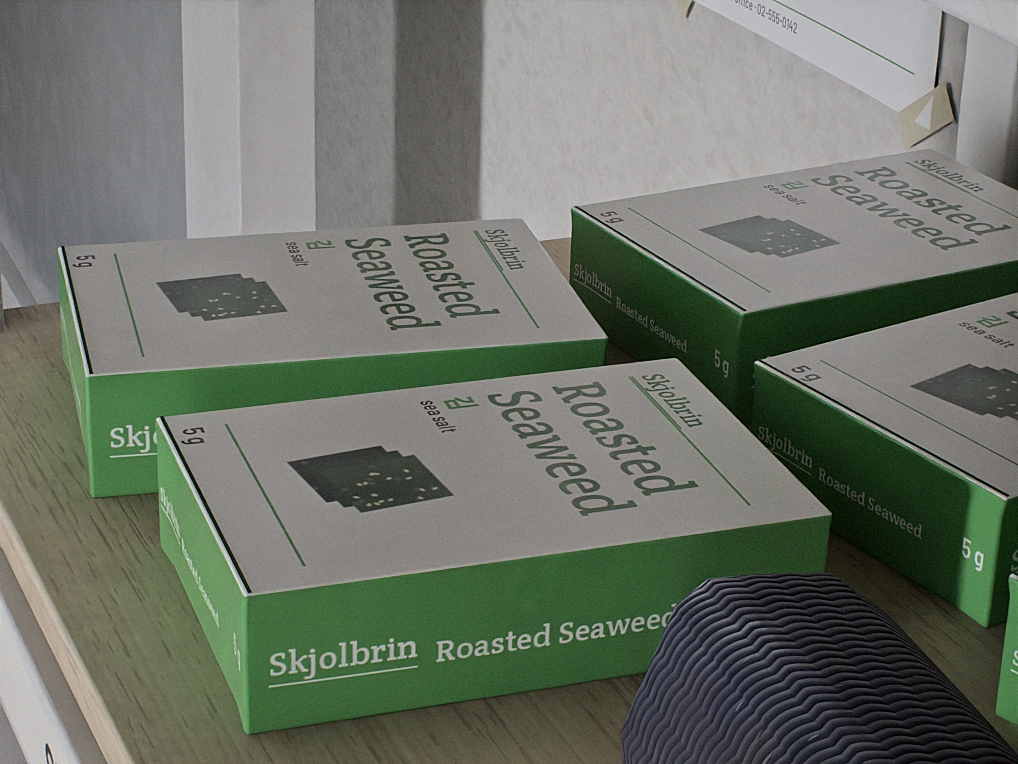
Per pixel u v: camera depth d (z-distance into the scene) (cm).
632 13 109.2
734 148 101.9
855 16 91.0
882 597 53.7
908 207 67.5
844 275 62.6
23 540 55.2
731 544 49.8
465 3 127.6
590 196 116.2
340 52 147.3
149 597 52.9
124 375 56.0
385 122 141.6
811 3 93.9
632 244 64.4
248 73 118.1
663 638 43.2
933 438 53.7
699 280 62.1
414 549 48.4
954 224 66.4
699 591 43.4
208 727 48.2
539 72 119.8
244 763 47.1
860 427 54.6
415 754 47.5
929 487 53.1
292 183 121.2
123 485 57.1
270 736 48.0
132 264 62.1
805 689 40.0
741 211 66.8
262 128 119.5
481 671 49.0
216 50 121.0
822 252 64.1
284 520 49.4
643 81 109.1
